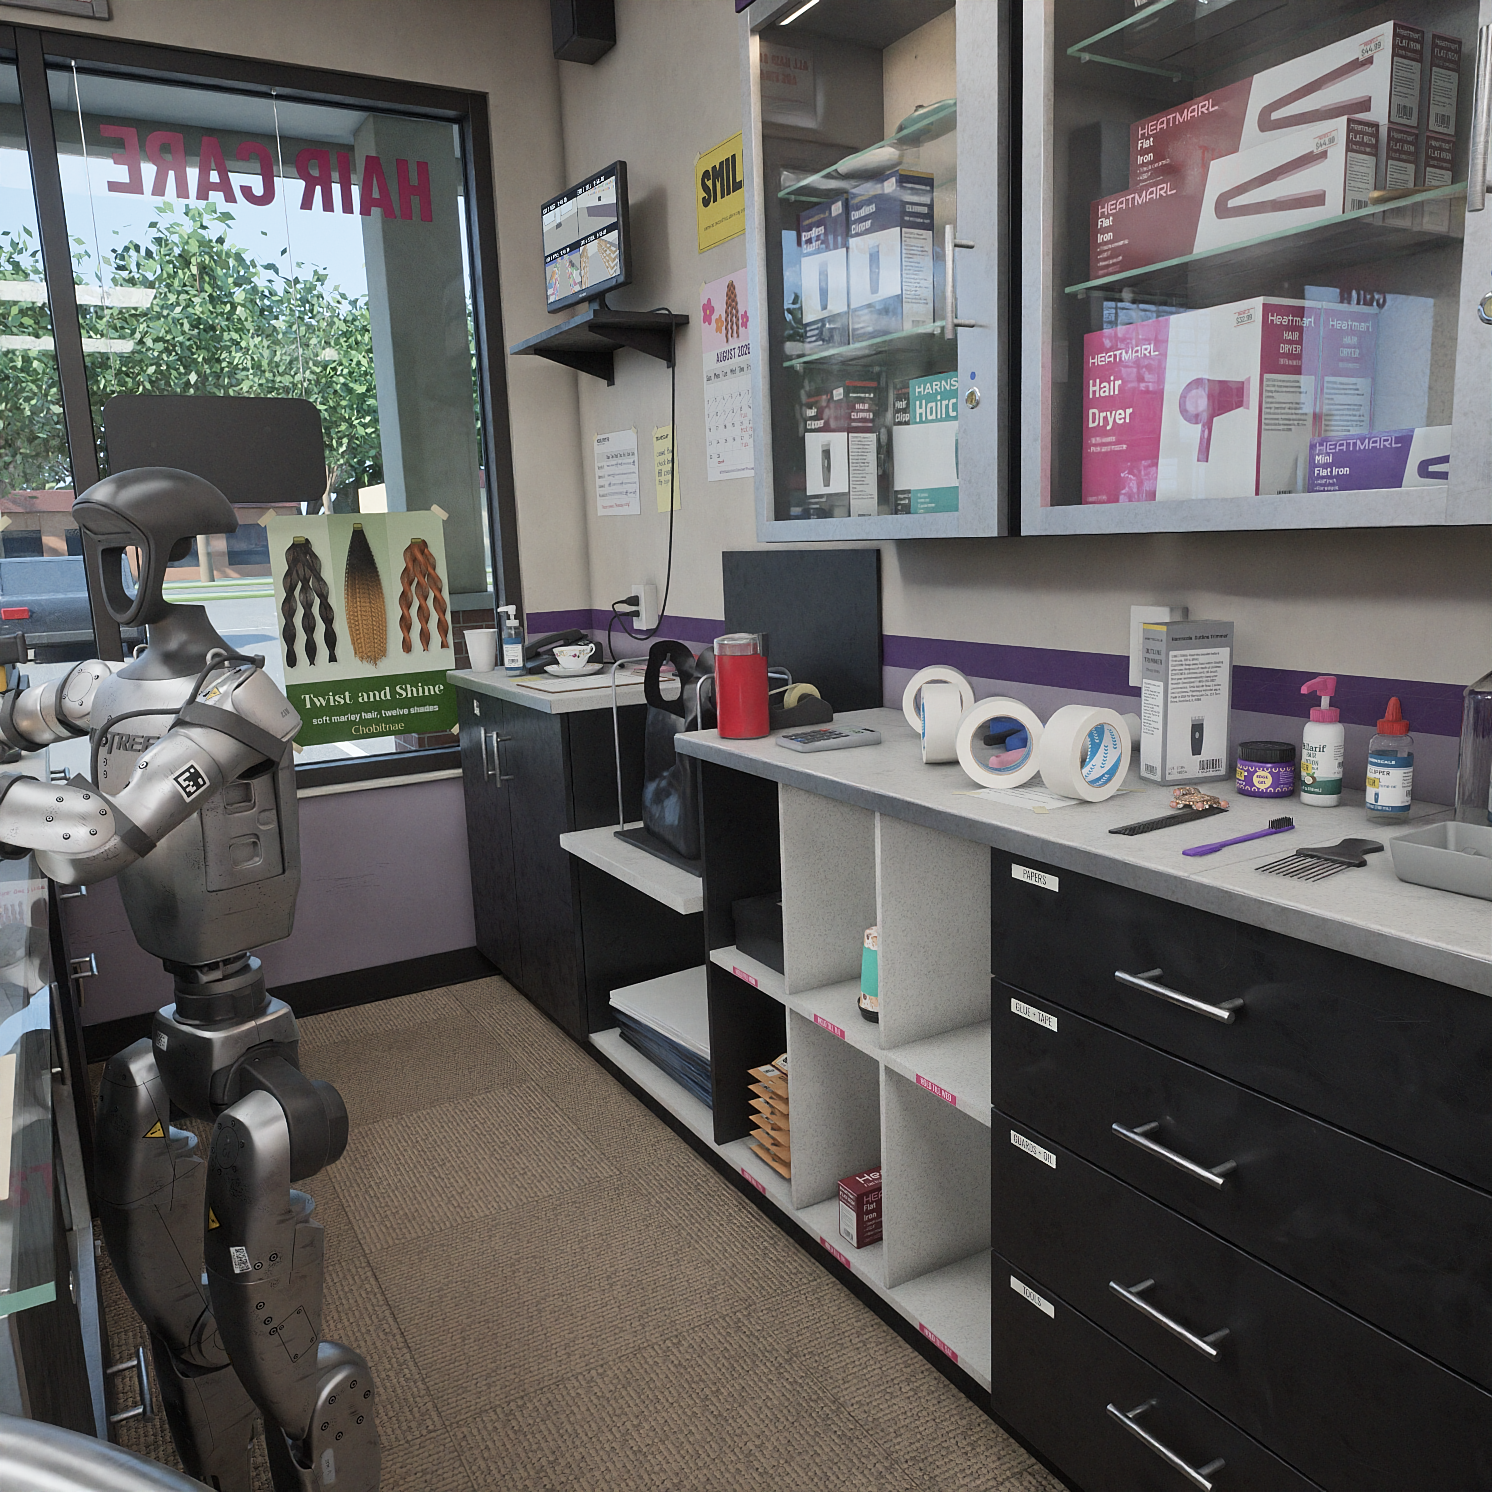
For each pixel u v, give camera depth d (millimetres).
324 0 2938
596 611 3477
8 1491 330
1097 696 1836
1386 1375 1061
